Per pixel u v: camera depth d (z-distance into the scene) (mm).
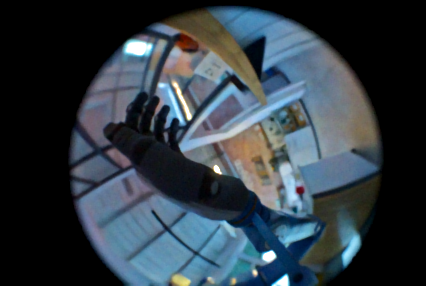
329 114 531
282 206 3066
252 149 2960
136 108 60
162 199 1808
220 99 593
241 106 2496
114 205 736
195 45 57
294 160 1775
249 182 3618
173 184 53
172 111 2957
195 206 68
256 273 126
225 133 2052
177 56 490
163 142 123
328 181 375
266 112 1636
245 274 143
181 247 1562
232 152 3498
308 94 775
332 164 446
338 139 527
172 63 567
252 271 148
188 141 1223
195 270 1328
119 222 682
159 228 1421
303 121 1370
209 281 194
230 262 1771
